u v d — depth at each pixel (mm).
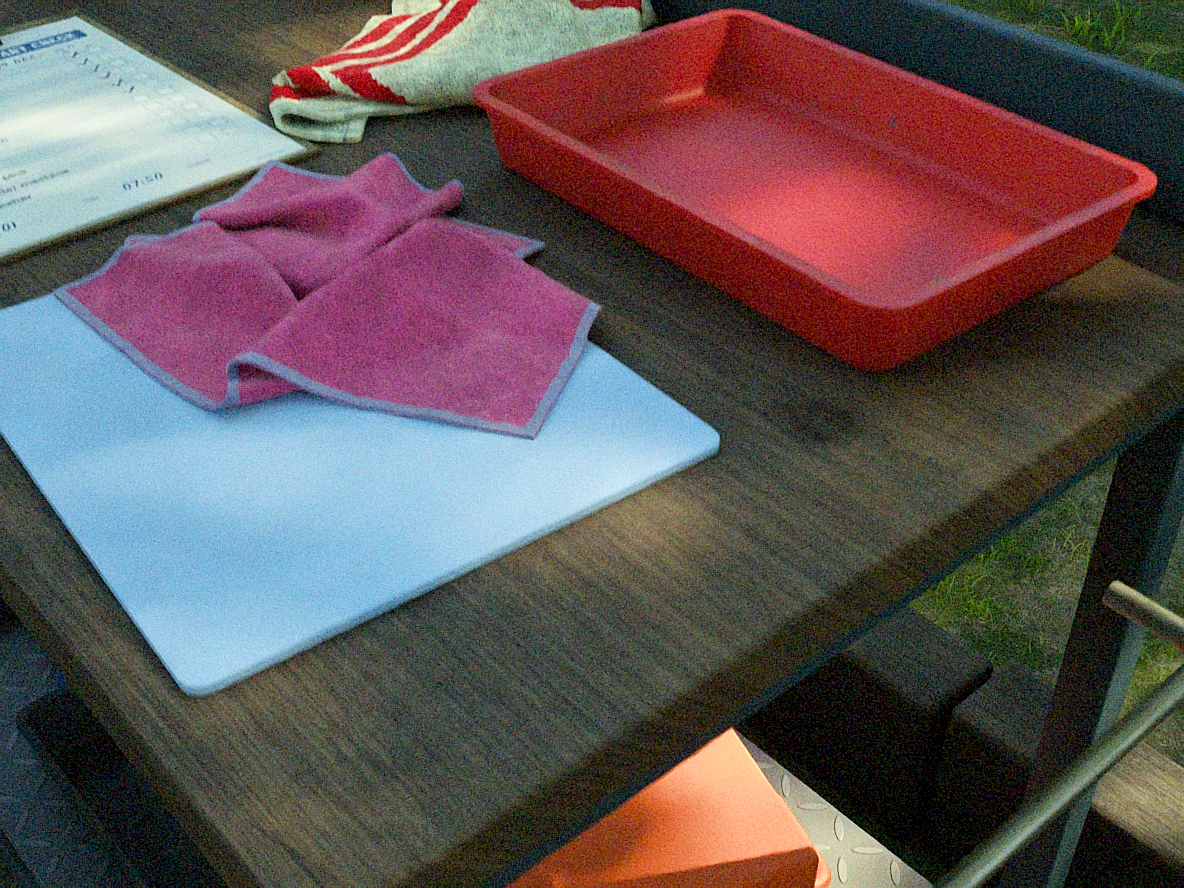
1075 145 729
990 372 641
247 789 450
